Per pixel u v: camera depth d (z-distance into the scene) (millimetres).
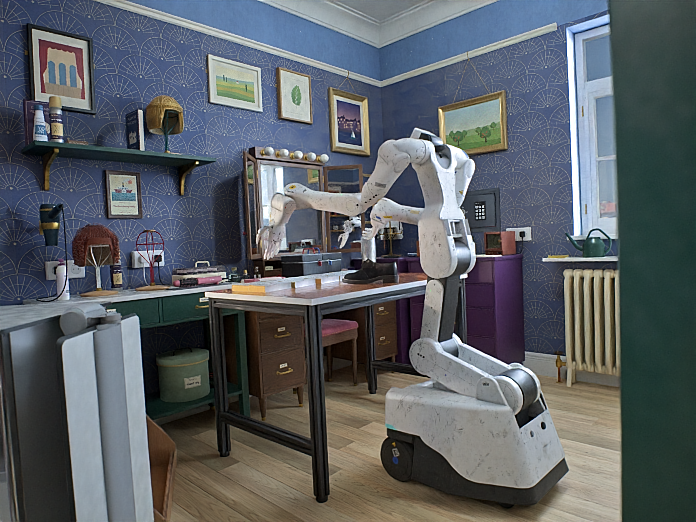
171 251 2818
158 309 2332
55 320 1033
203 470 2148
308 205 2085
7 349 871
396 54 4082
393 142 1880
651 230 451
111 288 2502
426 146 1925
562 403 2777
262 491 1942
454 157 2069
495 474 1687
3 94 2214
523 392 1767
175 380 2502
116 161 2585
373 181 1909
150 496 1234
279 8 3402
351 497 1866
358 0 3637
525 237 3362
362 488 1931
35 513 928
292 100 3458
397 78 4071
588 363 2982
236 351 2693
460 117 3684
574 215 3172
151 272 2509
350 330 3256
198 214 2946
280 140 3411
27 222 2286
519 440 1693
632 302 466
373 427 2566
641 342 463
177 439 2516
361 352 3395
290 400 3077
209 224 3000
